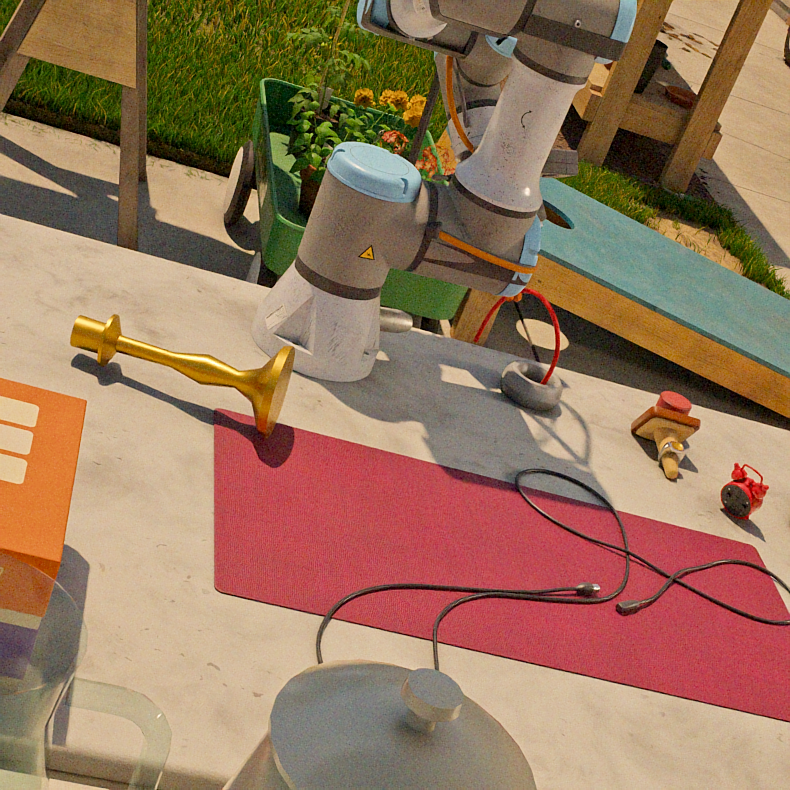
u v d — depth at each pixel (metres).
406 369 1.622
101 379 1.390
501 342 3.696
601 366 3.781
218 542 1.234
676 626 1.365
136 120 3.084
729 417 1.808
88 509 1.214
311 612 1.197
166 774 1.007
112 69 3.017
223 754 1.031
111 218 3.535
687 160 5.130
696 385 3.886
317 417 1.468
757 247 5.064
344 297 1.516
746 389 3.712
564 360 3.734
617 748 1.186
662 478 1.611
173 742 1.024
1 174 3.533
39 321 1.441
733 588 1.459
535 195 1.512
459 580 1.308
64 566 1.143
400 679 0.817
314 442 1.422
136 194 3.159
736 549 1.529
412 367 1.631
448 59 1.664
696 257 4.158
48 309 1.467
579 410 1.683
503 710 1.178
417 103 3.552
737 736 1.256
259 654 1.134
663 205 4.961
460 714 0.808
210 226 3.689
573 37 1.413
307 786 0.750
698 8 8.458
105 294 1.533
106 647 1.082
